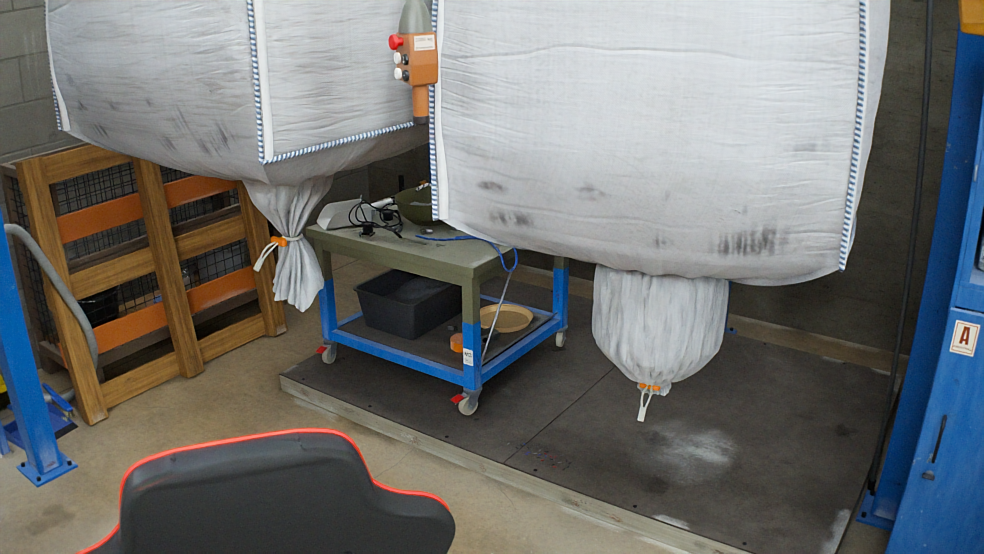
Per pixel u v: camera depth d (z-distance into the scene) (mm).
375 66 1872
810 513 2298
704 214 1640
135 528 862
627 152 1617
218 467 869
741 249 1678
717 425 2800
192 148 1935
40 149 3246
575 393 3054
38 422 2604
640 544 2344
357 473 931
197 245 3412
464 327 2814
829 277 3508
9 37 3003
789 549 2155
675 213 1666
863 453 2569
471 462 2729
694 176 1588
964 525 1672
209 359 3508
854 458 2547
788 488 2426
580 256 1977
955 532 1690
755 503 2369
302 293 2495
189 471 860
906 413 2200
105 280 3063
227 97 1709
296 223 2407
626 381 3126
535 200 1808
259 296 3697
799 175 1518
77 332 2914
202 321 3664
